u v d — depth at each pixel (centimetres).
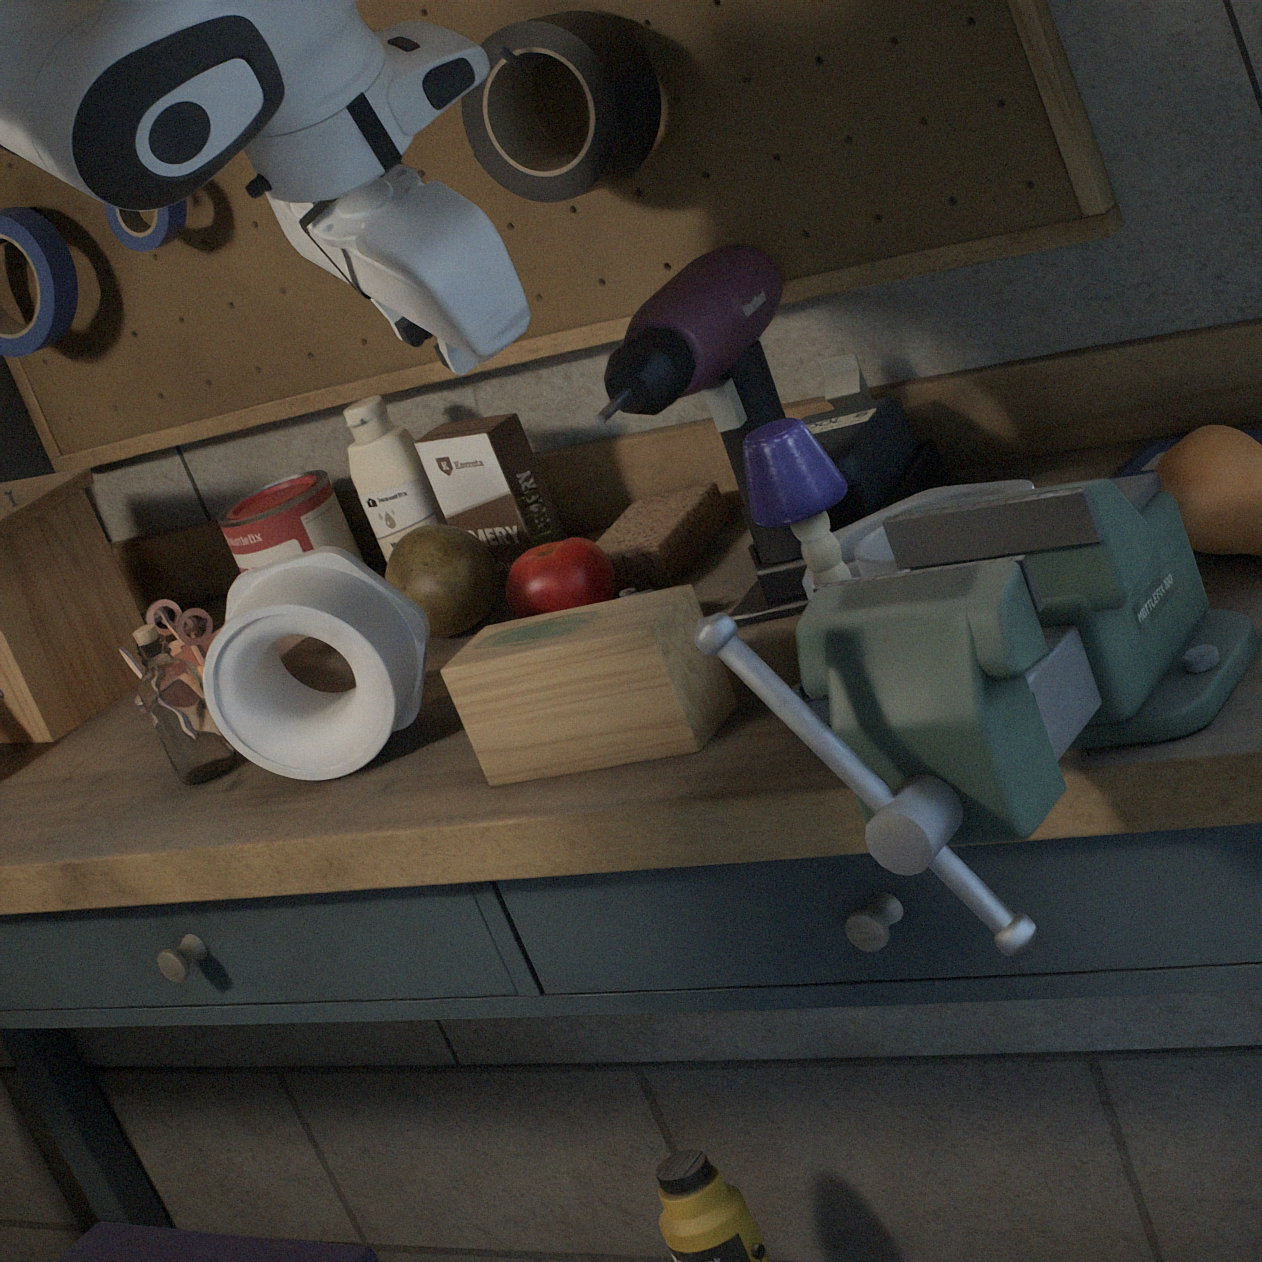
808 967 131.8
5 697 179.9
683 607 132.4
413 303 132.9
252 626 144.3
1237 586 126.1
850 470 147.5
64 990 165.6
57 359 193.0
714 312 136.1
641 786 130.6
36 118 119.1
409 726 152.7
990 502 109.7
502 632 137.4
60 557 178.8
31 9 122.0
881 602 104.4
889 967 129.0
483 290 128.7
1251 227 143.2
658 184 158.8
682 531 160.4
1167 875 117.7
